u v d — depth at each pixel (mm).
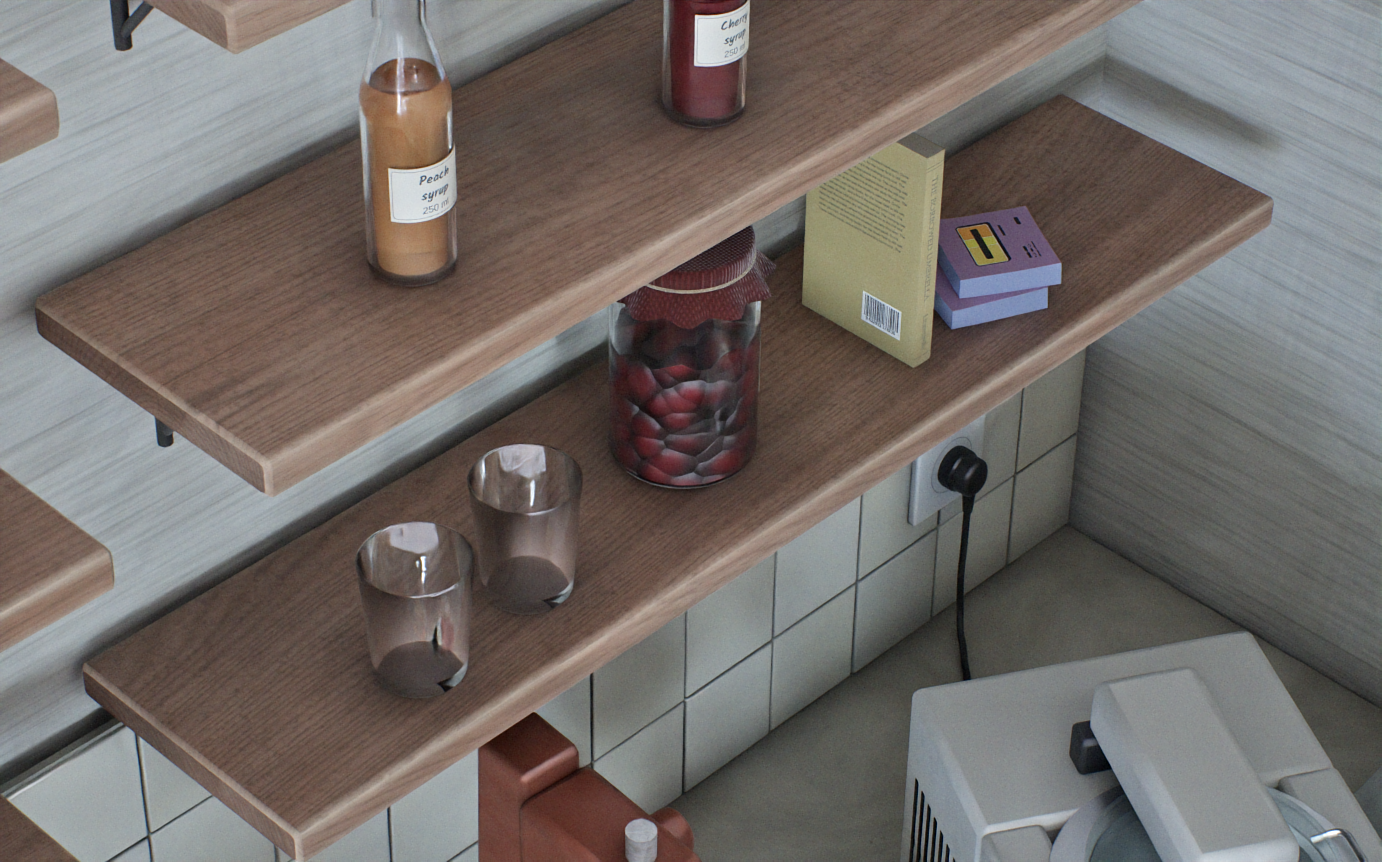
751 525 2089
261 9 1547
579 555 2062
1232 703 2324
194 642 1990
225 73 1867
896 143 2142
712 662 2495
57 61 1769
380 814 2259
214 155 1889
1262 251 2543
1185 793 2143
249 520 2055
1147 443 2734
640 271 1862
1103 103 2600
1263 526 2675
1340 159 2445
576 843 1977
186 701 1947
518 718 1970
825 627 2599
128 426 1936
